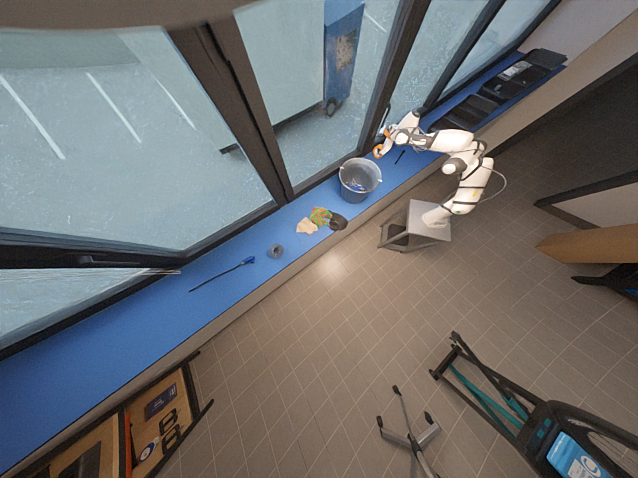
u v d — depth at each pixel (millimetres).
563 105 1797
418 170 1322
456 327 1769
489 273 1968
